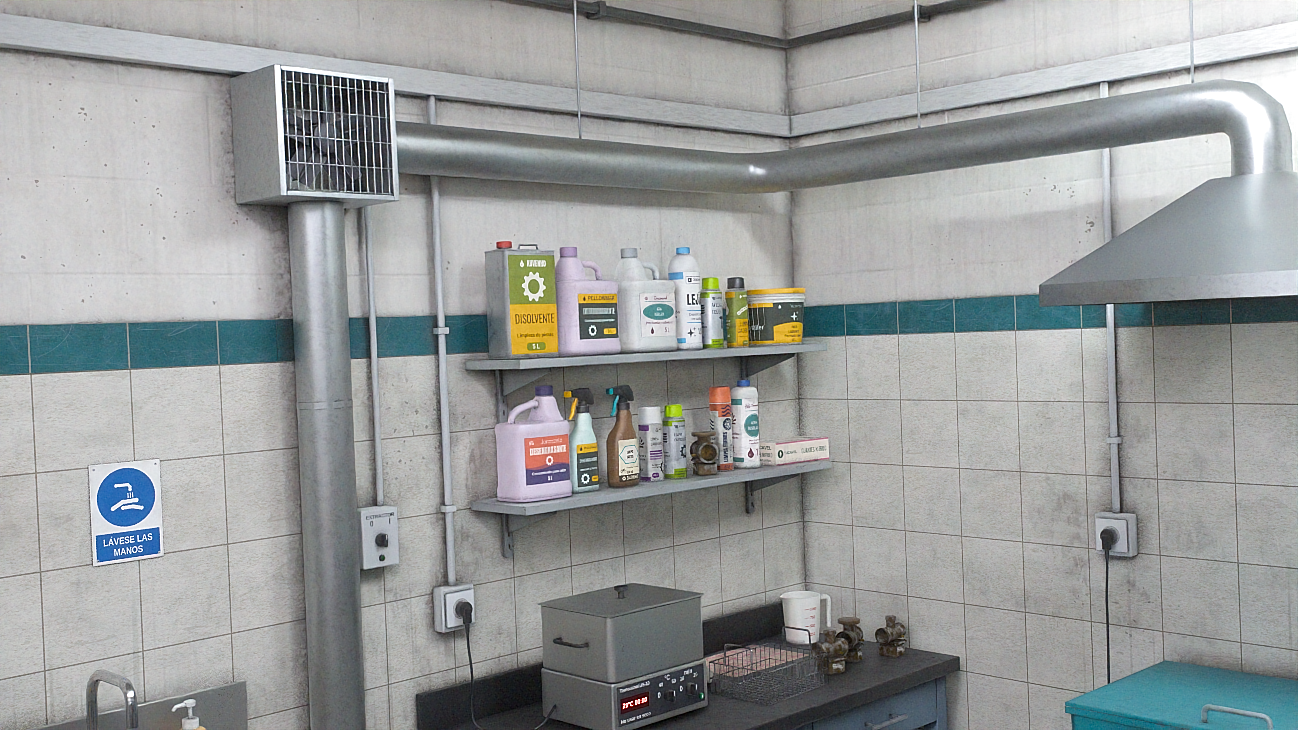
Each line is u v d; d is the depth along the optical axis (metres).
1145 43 3.557
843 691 3.630
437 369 3.443
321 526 3.070
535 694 3.633
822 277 4.350
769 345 4.085
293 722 3.157
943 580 4.065
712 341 3.936
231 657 3.052
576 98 3.734
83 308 2.840
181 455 2.974
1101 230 3.665
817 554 4.407
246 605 3.077
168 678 2.951
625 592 3.540
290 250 3.098
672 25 3.985
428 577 3.419
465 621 3.398
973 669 4.006
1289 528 3.345
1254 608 3.415
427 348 3.420
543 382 3.684
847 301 4.283
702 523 4.113
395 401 3.356
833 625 4.373
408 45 3.402
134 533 2.898
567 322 3.532
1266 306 3.357
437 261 3.419
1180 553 3.542
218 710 2.982
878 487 4.220
